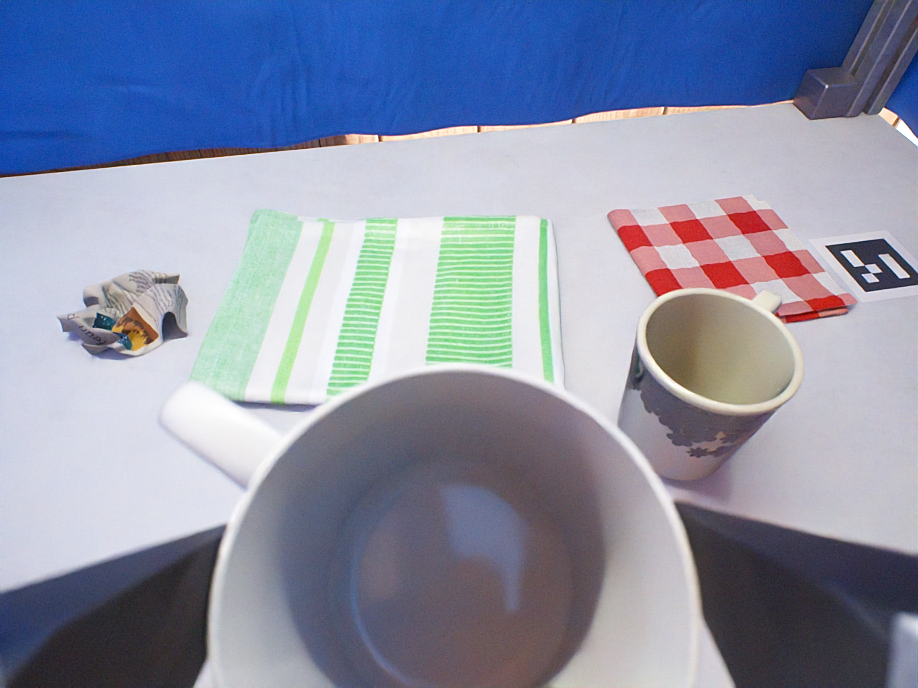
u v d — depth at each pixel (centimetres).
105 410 36.5
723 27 55.4
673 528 10.1
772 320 30.2
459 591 17.9
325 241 45.3
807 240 48.1
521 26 51.3
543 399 11.1
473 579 18.1
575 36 53.1
